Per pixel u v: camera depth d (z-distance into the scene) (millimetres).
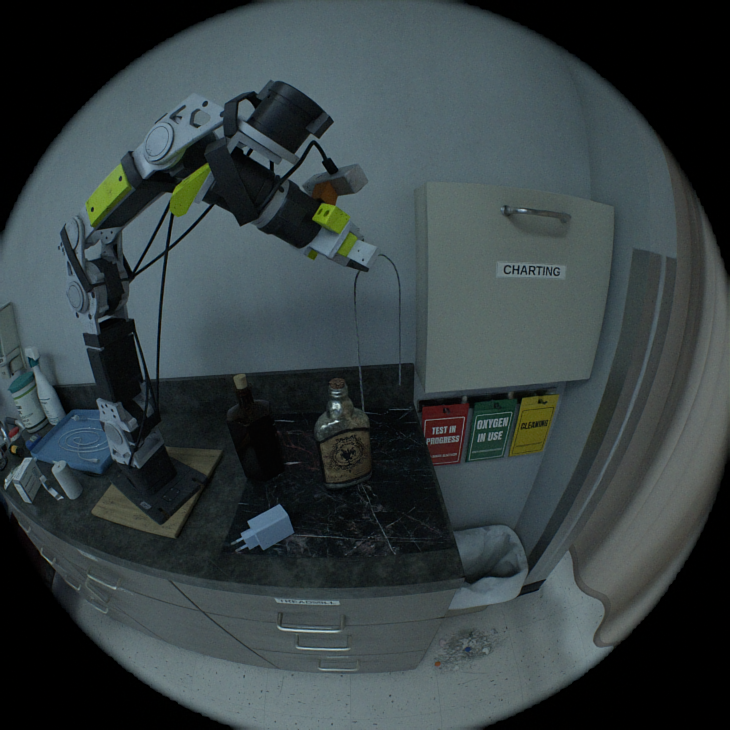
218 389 704
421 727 470
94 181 475
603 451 590
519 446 782
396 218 563
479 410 726
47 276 562
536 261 493
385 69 422
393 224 568
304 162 511
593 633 633
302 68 417
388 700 620
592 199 517
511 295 522
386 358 695
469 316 540
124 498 442
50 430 608
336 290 626
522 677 587
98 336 318
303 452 582
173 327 651
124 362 377
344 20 352
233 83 420
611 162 409
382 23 358
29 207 444
